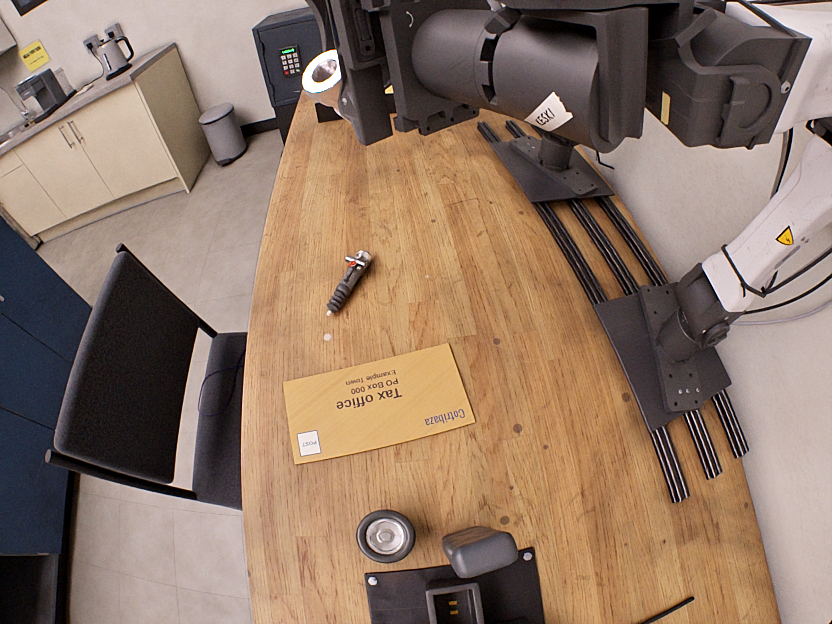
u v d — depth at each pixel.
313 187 0.655
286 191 0.654
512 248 0.553
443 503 0.360
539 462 0.378
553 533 0.329
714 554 0.273
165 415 0.547
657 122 0.466
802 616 0.177
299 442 0.398
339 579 0.311
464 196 0.623
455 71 0.140
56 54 1.175
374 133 0.199
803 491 0.227
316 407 0.422
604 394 0.417
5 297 0.728
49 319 0.956
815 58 0.063
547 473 0.370
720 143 0.097
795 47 0.061
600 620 0.259
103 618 0.661
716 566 0.263
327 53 0.248
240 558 0.882
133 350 0.498
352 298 0.511
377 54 0.161
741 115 0.089
